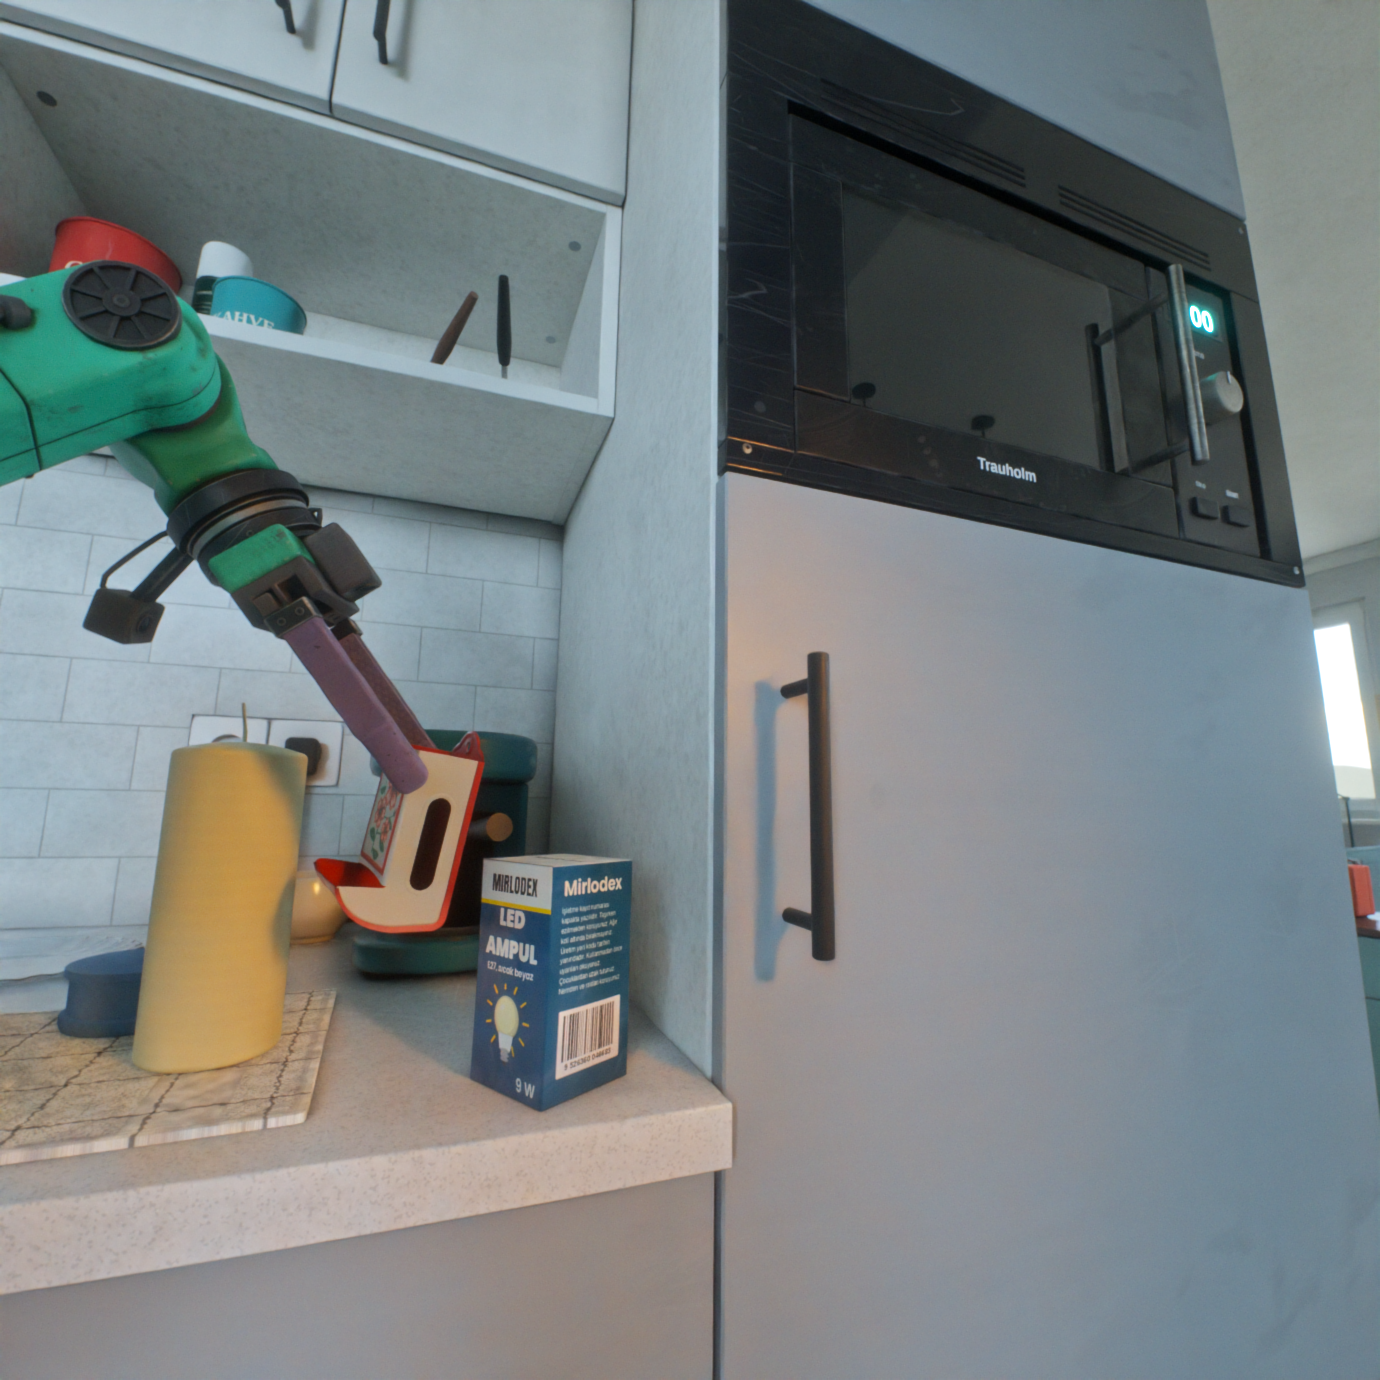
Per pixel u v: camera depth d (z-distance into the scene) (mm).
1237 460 611
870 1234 363
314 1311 272
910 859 409
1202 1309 437
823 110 485
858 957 386
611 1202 319
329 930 678
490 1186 287
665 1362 316
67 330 266
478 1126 302
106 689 761
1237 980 496
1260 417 627
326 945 662
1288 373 2365
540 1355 298
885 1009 387
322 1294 274
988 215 539
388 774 333
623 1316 313
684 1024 400
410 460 802
